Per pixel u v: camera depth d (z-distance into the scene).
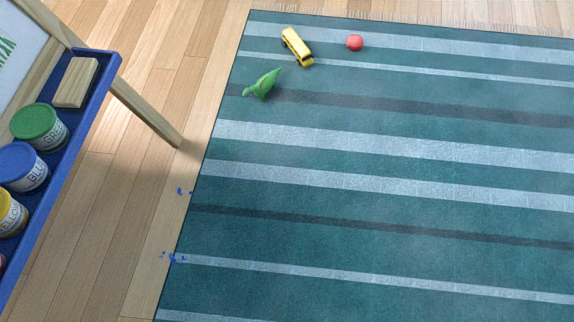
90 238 1.217
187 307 1.129
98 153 1.348
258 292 1.152
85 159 1.337
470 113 1.453
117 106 1.436
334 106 1.452
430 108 1.459
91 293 1.145
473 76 1.531
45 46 0.945
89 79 0.942
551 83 1.525
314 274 1.179
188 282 1.160
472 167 1.353
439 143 1.392
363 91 1.486
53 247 1.201
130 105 1.175
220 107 1.439
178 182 1.307
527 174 1.346
